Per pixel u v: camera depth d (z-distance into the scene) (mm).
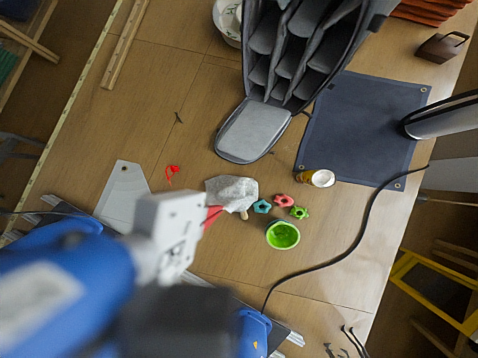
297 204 415
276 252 407
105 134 426
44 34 1096
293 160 421
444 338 980
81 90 433
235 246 408
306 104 347
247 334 324
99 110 429
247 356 296
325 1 195
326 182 319
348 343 395
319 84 326
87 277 52
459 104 300
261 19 257
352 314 399
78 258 55
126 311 53
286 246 341
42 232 315
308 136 423
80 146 424
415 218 1022
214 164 421
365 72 435
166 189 417
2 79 920
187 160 421
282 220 358
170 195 117
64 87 1074
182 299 55
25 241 296
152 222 95
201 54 439
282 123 409
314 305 400
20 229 411
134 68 436
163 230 99
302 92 334
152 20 444
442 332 982
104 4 1109
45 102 1068
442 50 403
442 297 754
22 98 1070
